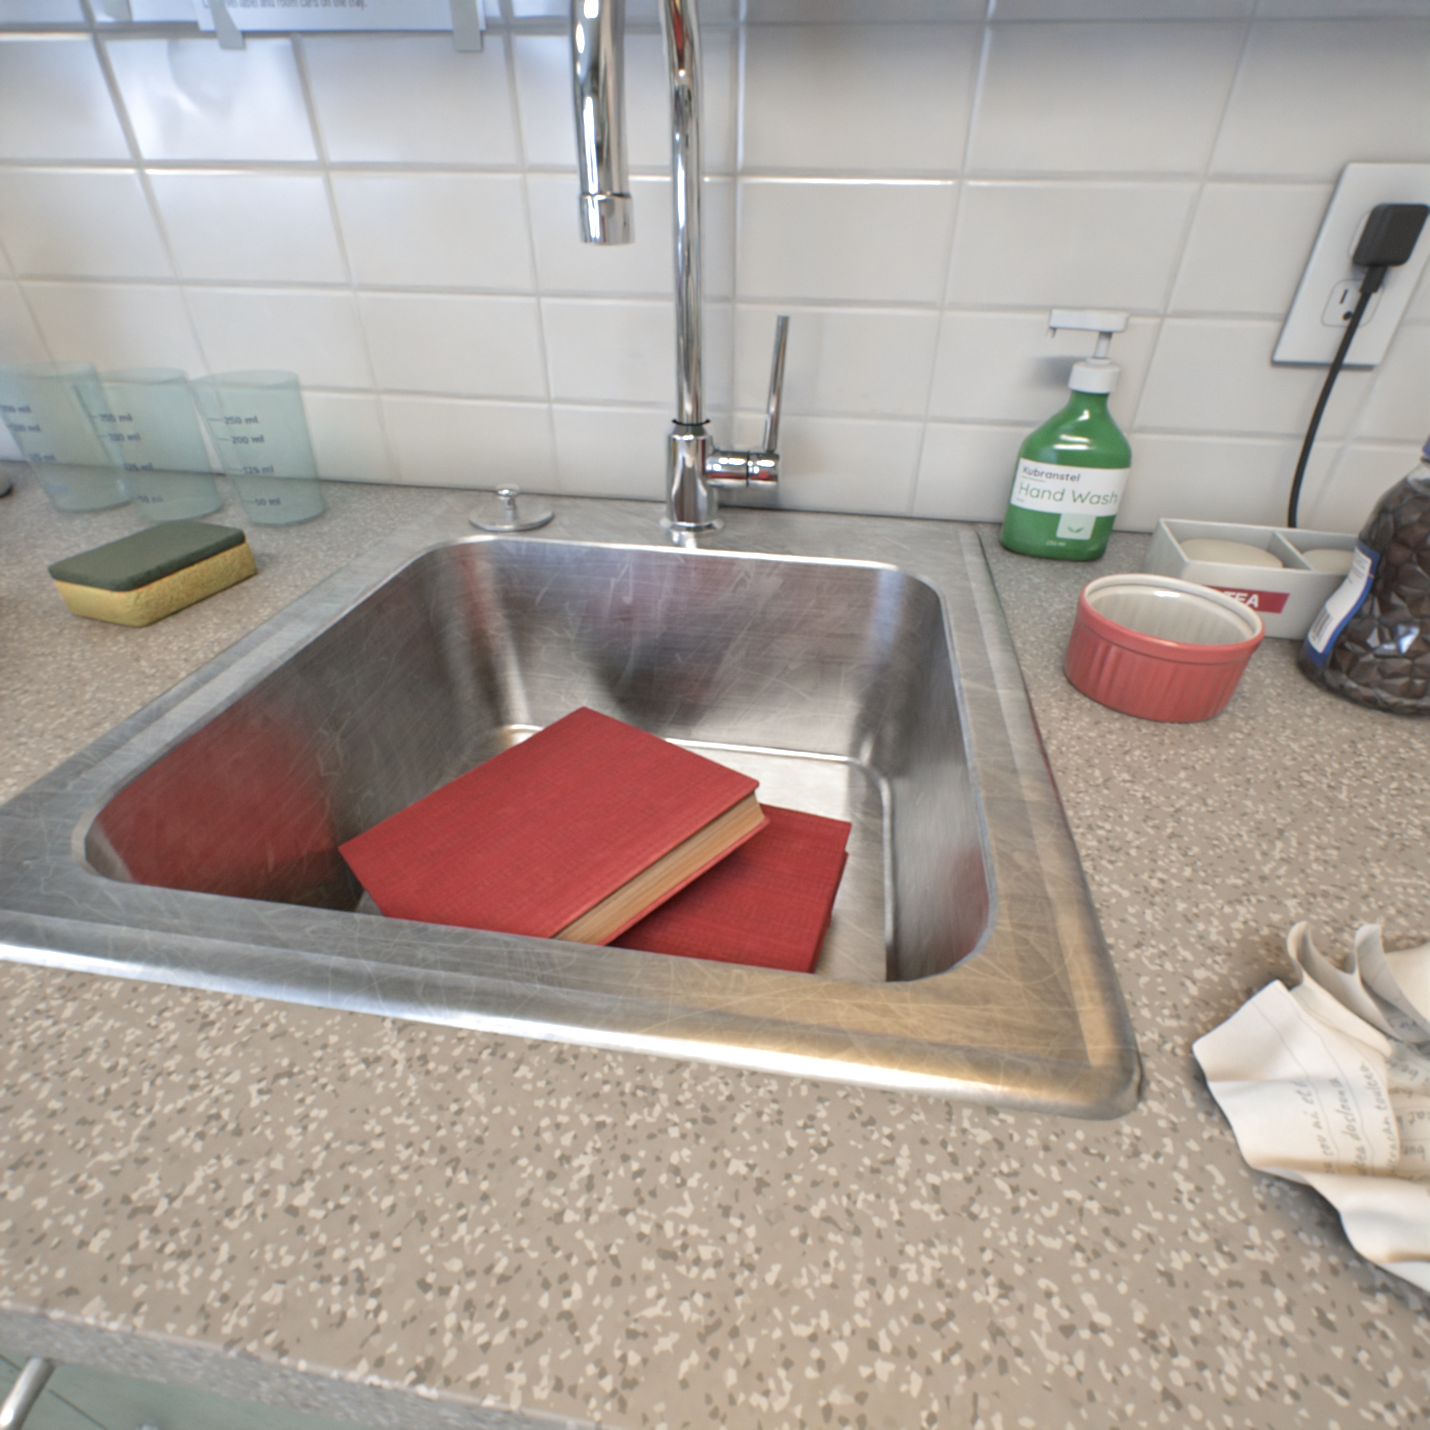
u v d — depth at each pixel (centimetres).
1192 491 61.4
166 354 67.6
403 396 66.6
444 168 56.7
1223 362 56.2
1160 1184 21.6
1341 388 56.0
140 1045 24.6
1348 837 33.5
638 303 59.8
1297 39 46.4
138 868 35.8
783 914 44.4
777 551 58.7
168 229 61.8
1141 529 63.6
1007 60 48.8
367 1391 18.2
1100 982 26.6
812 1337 18.6
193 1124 22.6
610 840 41.9
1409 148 48.4
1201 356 56.2
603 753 50.9
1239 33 46.6
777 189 54.4
